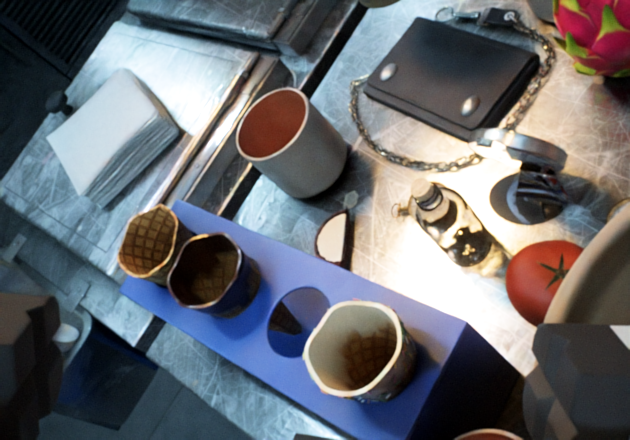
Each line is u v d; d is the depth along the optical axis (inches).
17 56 89.45
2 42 87.70
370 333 19.23
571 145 23.60
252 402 25.38
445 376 17.88
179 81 34.80
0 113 91.85
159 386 76.64
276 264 22.04
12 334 3.65
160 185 31.79
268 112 28.35
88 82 39.26
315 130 26.37
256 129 28.39
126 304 31.16
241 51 33.33
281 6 32.95
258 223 29.33
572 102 24.34
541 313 19.56
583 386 3.69
